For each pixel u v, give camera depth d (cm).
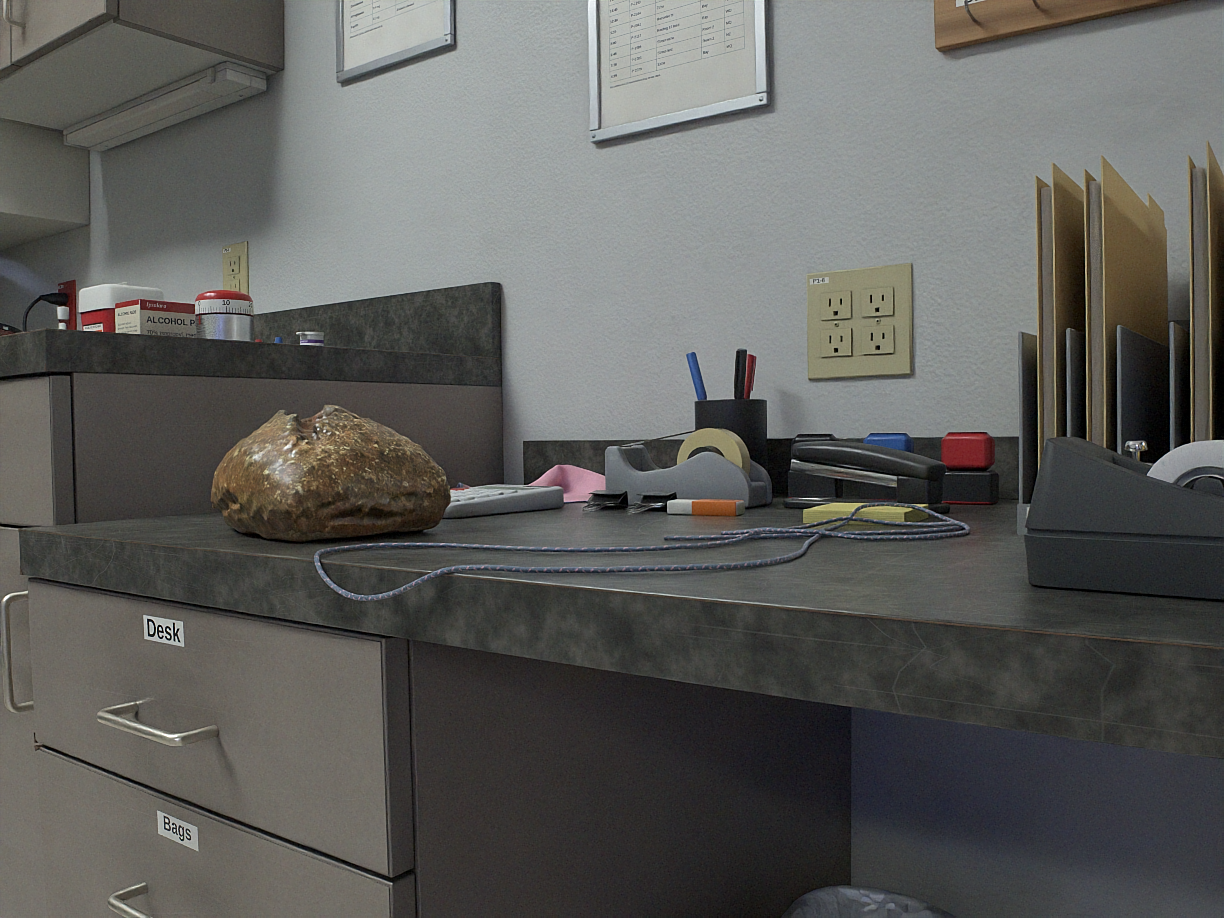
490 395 134.7
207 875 67.8
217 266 174.5
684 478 93.7
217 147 173.6
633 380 124.2
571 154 128.5
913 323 103.6
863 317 106.2
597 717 72.1
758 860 92.0
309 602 59.3
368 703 57.2
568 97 128.5
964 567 51.1
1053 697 35.3
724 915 87.1
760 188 113.2
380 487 69.7
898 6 103.1
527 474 132.1
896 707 38.7
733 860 88.2
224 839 66.3
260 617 63.2
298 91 160.1
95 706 75.9
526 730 65.9
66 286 205.9
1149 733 33.4
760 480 94.8
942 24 99.2
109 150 195.2
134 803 73.1
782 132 111.4
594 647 47.1
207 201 175.8
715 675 43.3
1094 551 42.4
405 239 146.8
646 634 45.4
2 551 95.7
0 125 185.7
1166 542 40.5
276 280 164.9
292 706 61.3
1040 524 43.7
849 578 48.2
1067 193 67.9
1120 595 41.8
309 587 59.2
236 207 170.8
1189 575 40.1
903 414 104.6
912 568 51.2
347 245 154.3
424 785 58.6
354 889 58.6
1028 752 98.3
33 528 81.3
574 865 70.0
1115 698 34.0
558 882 68.6
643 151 122.2
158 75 162.3
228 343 103.0
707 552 59.4
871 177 105.6
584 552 59.7
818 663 40.5
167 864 70.8
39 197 191.9
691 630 44.0
